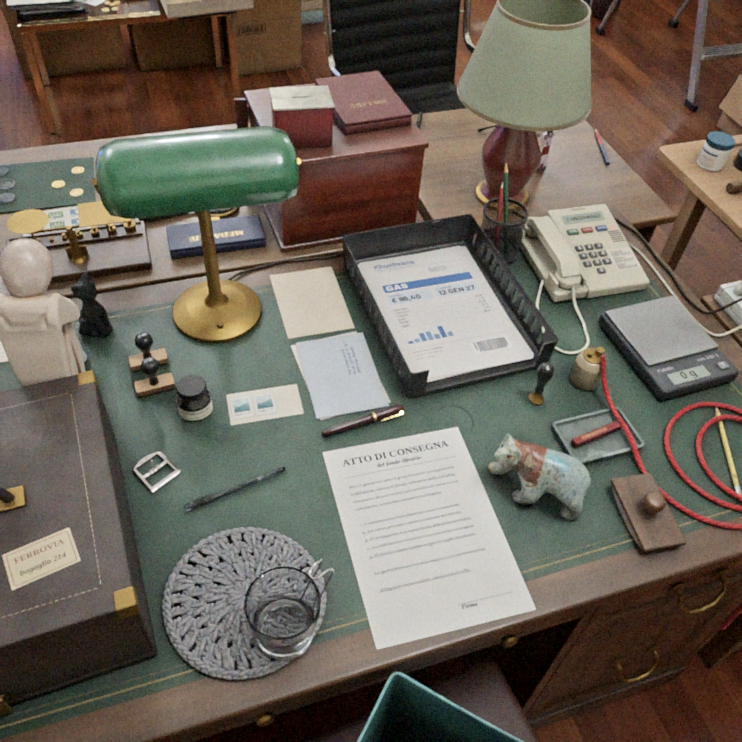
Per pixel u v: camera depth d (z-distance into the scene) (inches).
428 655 35.19
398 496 40.59
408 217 56.91
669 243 75.54
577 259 51.17
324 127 49.93
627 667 56.38
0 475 33.43
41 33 122.85
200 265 53.66
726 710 63.13
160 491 39.97
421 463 42.15
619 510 40.74
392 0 88.85
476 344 48.22
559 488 38.56
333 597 36.51
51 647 29.82
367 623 35.73
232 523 38.93
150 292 50.33
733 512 41.15
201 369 45.95
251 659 33.97
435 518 39.81
